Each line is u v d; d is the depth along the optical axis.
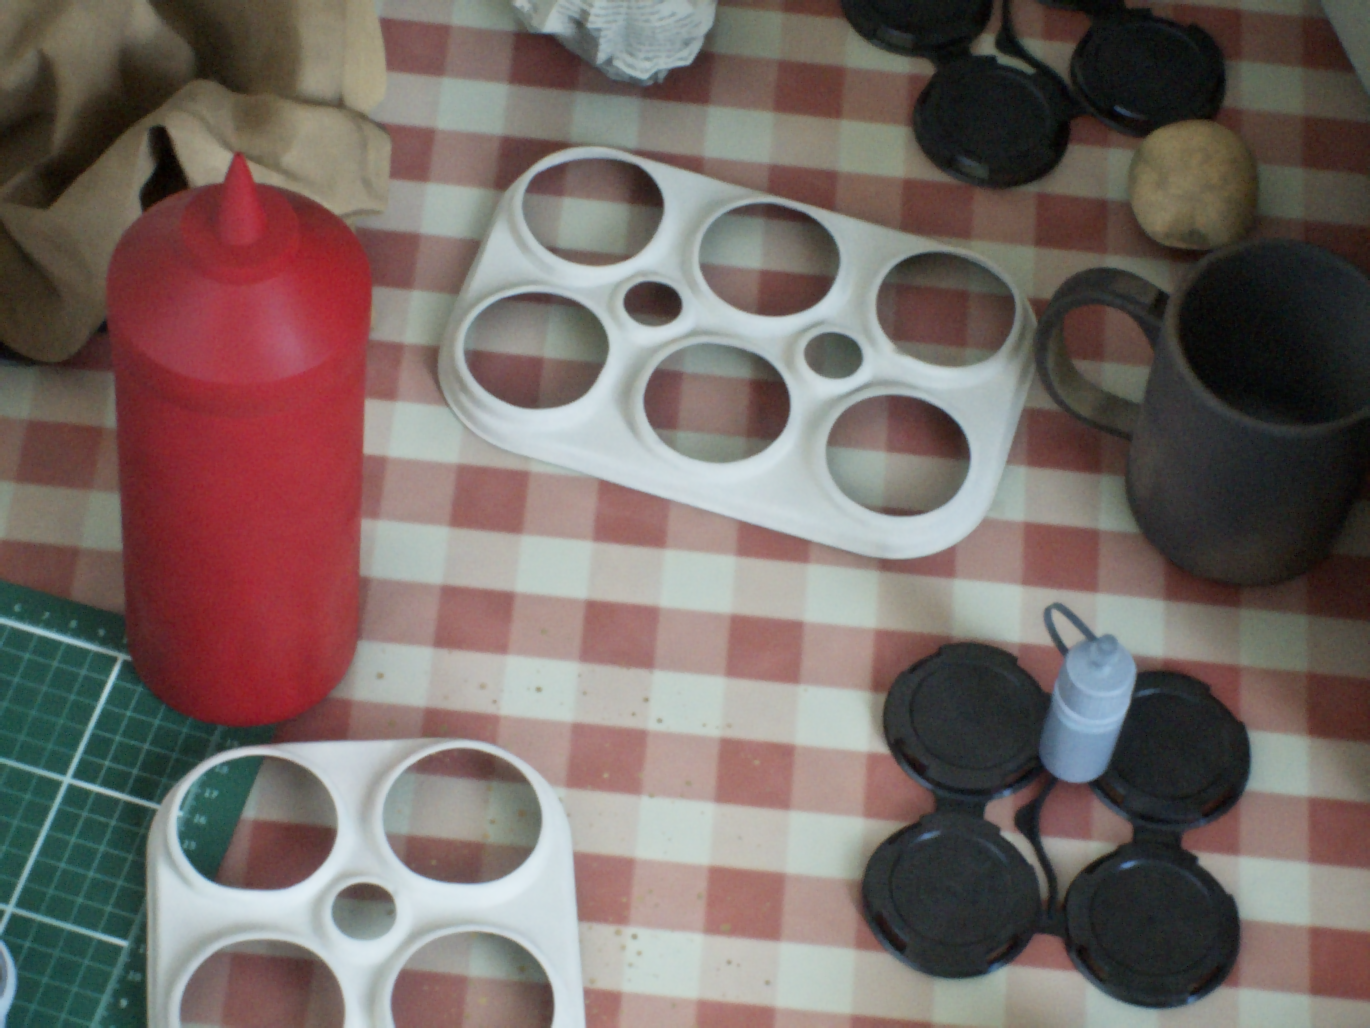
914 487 1.388
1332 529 1.362
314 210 1.197
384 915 1.283
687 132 1.467
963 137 1.467
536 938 1.270
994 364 1.403
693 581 1.360
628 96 1.475
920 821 1.308
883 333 1.406
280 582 1.250
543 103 1.470
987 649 1.345
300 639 1.280
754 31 1.496
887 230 1.439
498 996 1.270
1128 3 1.517
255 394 1.168
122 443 1.225
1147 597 1.370
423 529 1.365
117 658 1.324
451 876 1.292
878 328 1.407
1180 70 1.492
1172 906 1.297
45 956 1.263
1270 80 1.501
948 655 1.343
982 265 1.440
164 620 1.274
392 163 1.450
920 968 1.283
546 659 1.340
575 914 1.283
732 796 1.315
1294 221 1.465
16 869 1.279
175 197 1.200
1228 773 1.325
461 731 1.322
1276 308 1.362
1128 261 1.449
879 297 1.432
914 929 1.286
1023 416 1.408
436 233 1.434
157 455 1.205
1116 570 1.375
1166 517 1.360
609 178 1.453
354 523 1.265
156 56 1.418
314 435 1.199
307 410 1.187
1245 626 1.366
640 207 1.447
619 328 1.403
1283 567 1.365
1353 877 1.315
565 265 1.414
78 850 1.284
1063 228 1.456
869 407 1.405
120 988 1.258
